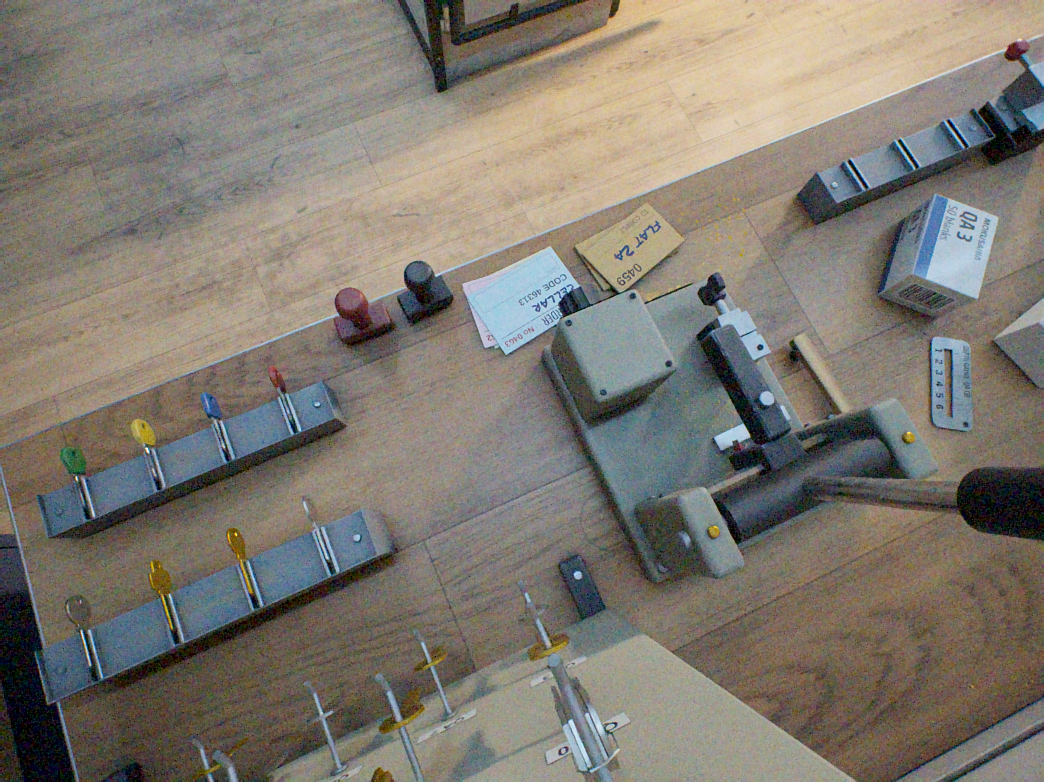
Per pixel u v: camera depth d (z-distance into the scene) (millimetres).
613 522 509
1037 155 609
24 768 546
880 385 544
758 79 1708
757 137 1660
